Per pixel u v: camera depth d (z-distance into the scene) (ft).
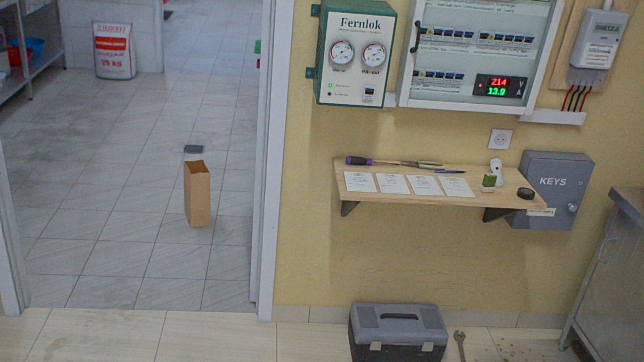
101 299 8.452
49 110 14.543
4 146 12.530
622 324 7.027
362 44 5.769
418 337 7.598
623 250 7.080
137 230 10.139
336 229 7.645
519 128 7.092
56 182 11.367
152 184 11.662
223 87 17.409
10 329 7.745
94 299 8.437
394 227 7.695
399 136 7.030
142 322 8.106
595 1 6.331
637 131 7.231
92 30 16.500
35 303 8.240
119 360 7.446
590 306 7.714
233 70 19.033
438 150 7.165
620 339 7.050
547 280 8.350
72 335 7.757
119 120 14.408
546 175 7.109
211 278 9.140
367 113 6.850
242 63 19.843
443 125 6.999
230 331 8.118
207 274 9.221
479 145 7.171
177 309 8.416
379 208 7.528
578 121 6.978
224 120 15.075
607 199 7.715
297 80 6.586
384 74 5.941
